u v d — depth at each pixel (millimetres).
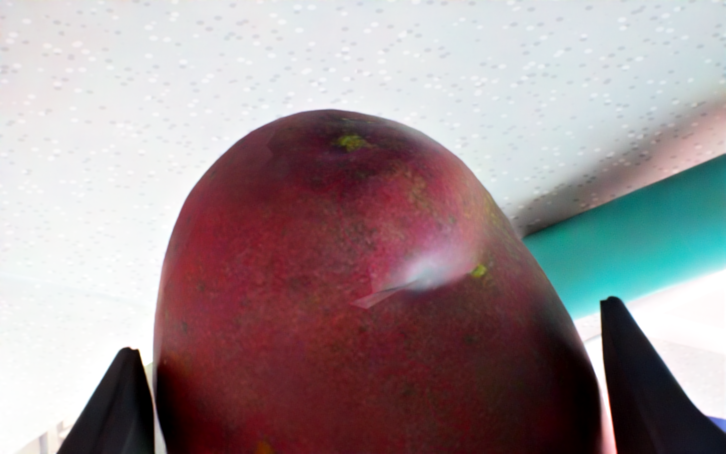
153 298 394
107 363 443
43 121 296
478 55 283
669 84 299
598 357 470
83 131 301
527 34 277
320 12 264
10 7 256
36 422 496
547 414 169
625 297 338
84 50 271
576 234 340
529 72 291
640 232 322
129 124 300
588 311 348
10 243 353
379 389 162
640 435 161
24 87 283
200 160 317
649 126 317
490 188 341
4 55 271
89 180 323
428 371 163
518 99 301
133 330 417
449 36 275
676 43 284
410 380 162
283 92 291
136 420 181
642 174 340
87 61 275
